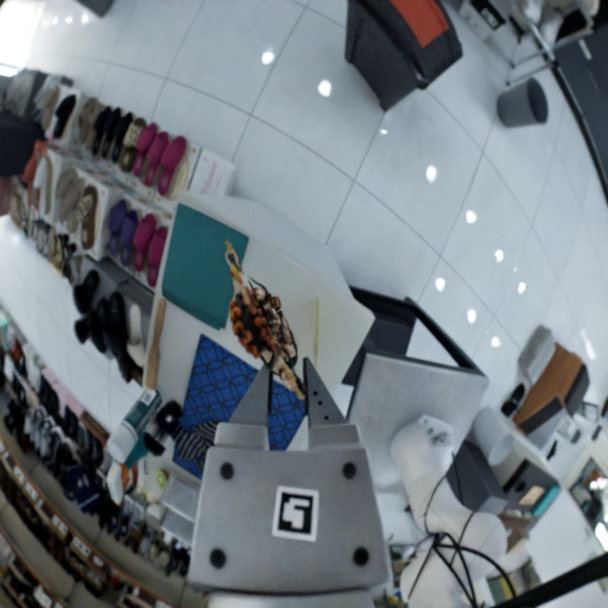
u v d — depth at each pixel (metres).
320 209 1.121
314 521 0.075
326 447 0.108
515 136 0.910
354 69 0.907
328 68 0.912
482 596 2.237
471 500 1.164
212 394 0.526
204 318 0.467
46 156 0.624
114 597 1.235
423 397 0.585
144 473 0.631
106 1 0.602
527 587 2.711
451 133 0.965
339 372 0.503
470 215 1.085
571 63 0.475
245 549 0.066
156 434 0.454
